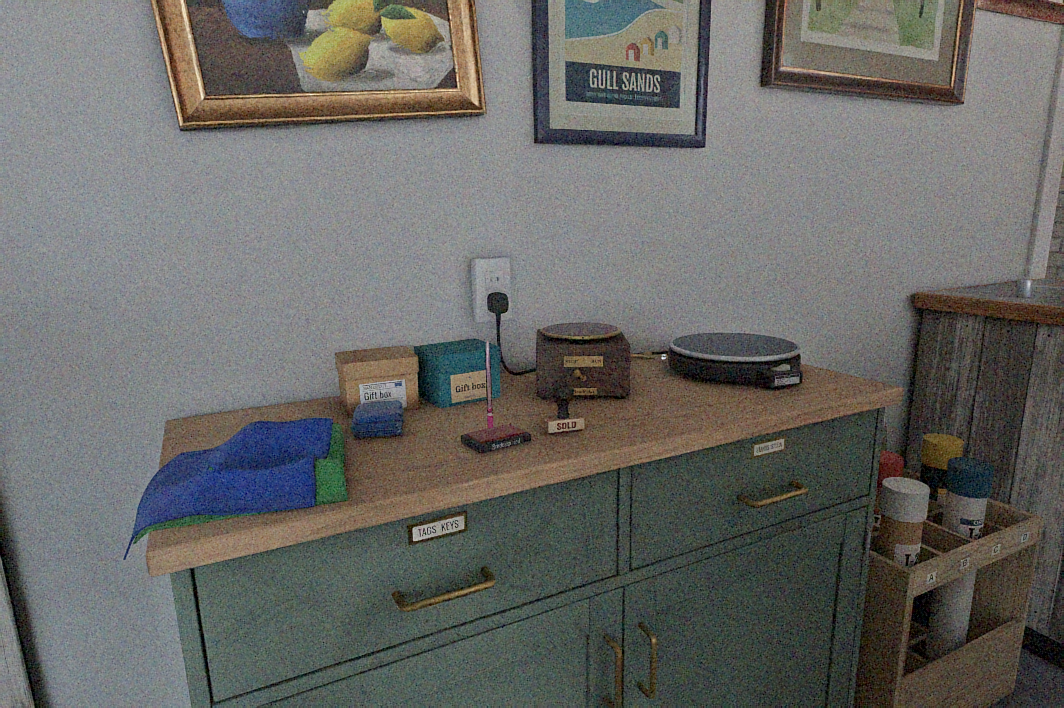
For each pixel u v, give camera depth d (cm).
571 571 85.0
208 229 97.8
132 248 93.8
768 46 137.2
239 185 98.5
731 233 145.0
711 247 143.2
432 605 72.2
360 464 78.9
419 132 109.3
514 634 82.7
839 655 117.2
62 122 87.4
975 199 183.9
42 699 99.8
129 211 92.8
